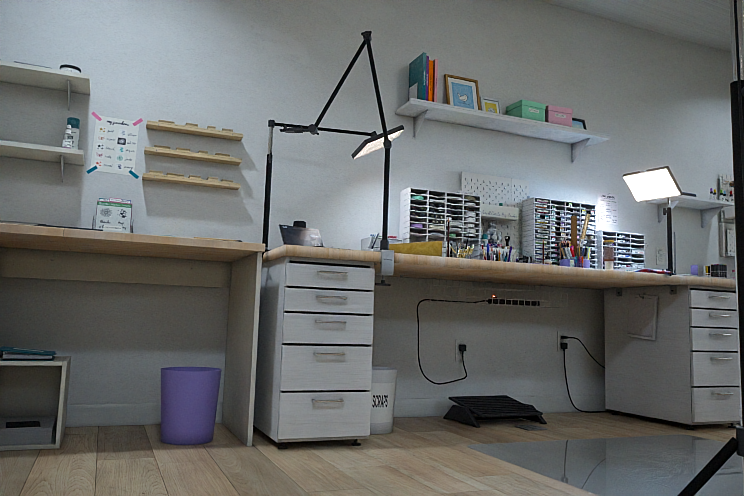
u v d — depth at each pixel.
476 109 3.560
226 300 2.970
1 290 2.622
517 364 3.550
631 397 3.455
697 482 0.936
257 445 2.401
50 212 2.721
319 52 3.275
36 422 2.341
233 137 3.008
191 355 2.886
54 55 2.788
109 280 2.757
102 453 2.177
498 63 3.703
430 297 3.151
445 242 3.271
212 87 3.043
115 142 2.849
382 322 3.262
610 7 3.916
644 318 3.403
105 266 2.757
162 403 2.407
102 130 2.833
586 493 1.855
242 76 3.105
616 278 2.957
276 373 2.391
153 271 2.830
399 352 3.282
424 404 3.298
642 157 4.065
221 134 2.965
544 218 3.526
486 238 3.417
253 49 3.140
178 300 2.887
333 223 3.212
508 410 3.118
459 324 3.434
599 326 3.798
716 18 4.010
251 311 2.485
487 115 3.407
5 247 2.614
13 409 2.464
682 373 3.164
